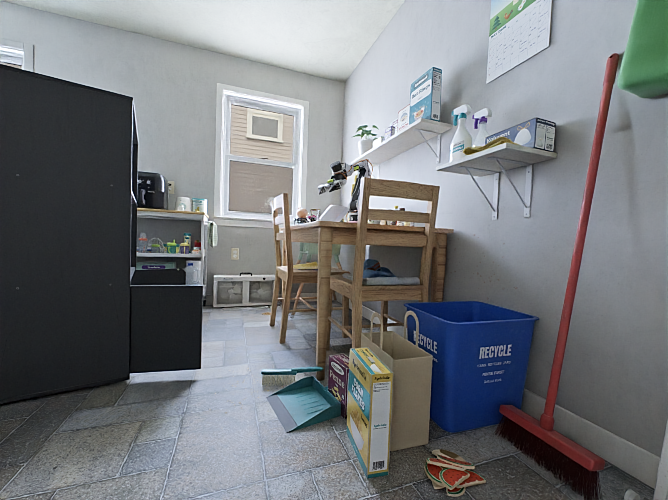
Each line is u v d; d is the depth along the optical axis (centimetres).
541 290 109.7
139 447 87.2
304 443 91.6
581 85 98.6
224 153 278.0
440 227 163.3
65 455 83.1
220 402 112.6
